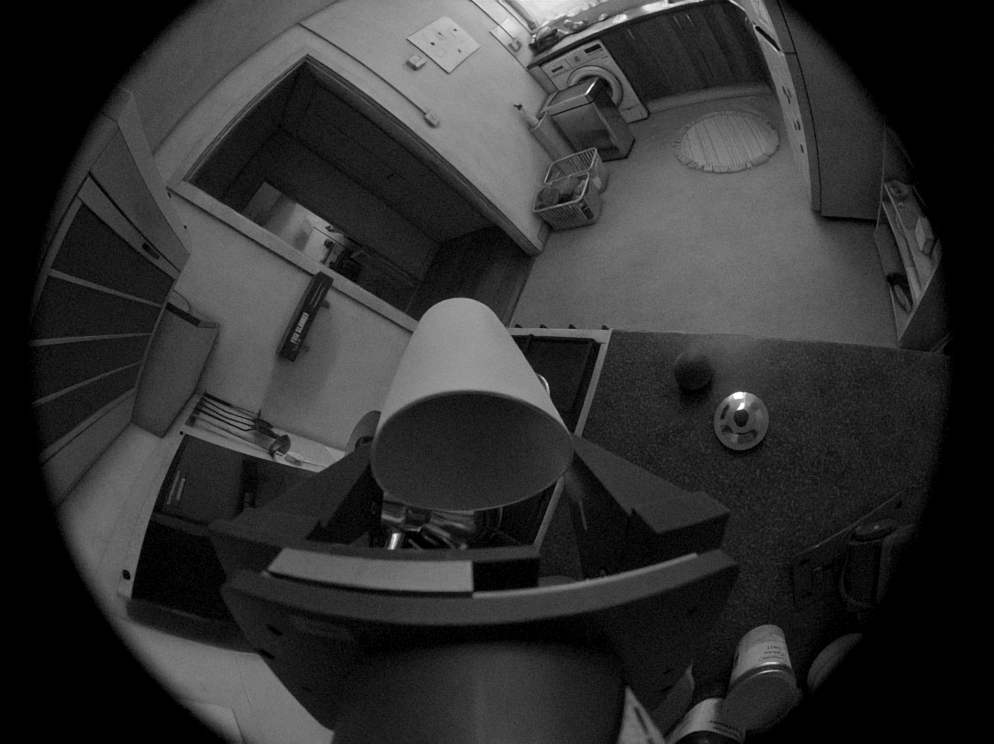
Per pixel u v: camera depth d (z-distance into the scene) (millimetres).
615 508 85
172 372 523
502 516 559
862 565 93
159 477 314
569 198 2031
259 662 173
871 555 88
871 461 181
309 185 2559
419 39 1386
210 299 985
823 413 261
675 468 385
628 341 521
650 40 1385
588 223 2049
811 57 311
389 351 1578
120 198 145
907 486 118
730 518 303
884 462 163
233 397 1082
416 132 1510
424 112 1525
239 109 865
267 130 1977
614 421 481
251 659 169
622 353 520
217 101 777
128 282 257
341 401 1424
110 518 177
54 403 105
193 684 81
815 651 114
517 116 2032
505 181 2006
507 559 55
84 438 185
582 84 1784
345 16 1035
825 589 155
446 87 1601
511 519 544
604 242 1898
